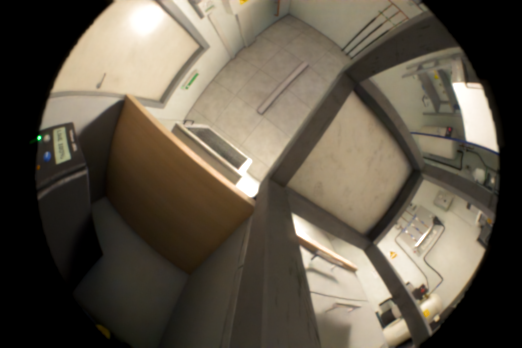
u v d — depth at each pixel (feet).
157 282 1.171
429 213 3.125
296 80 6.437
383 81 5.424
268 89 6.618
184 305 0.840
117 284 0.635
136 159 1.161
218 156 2.680
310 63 6.097
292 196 0.897
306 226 7.251
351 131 0.890
